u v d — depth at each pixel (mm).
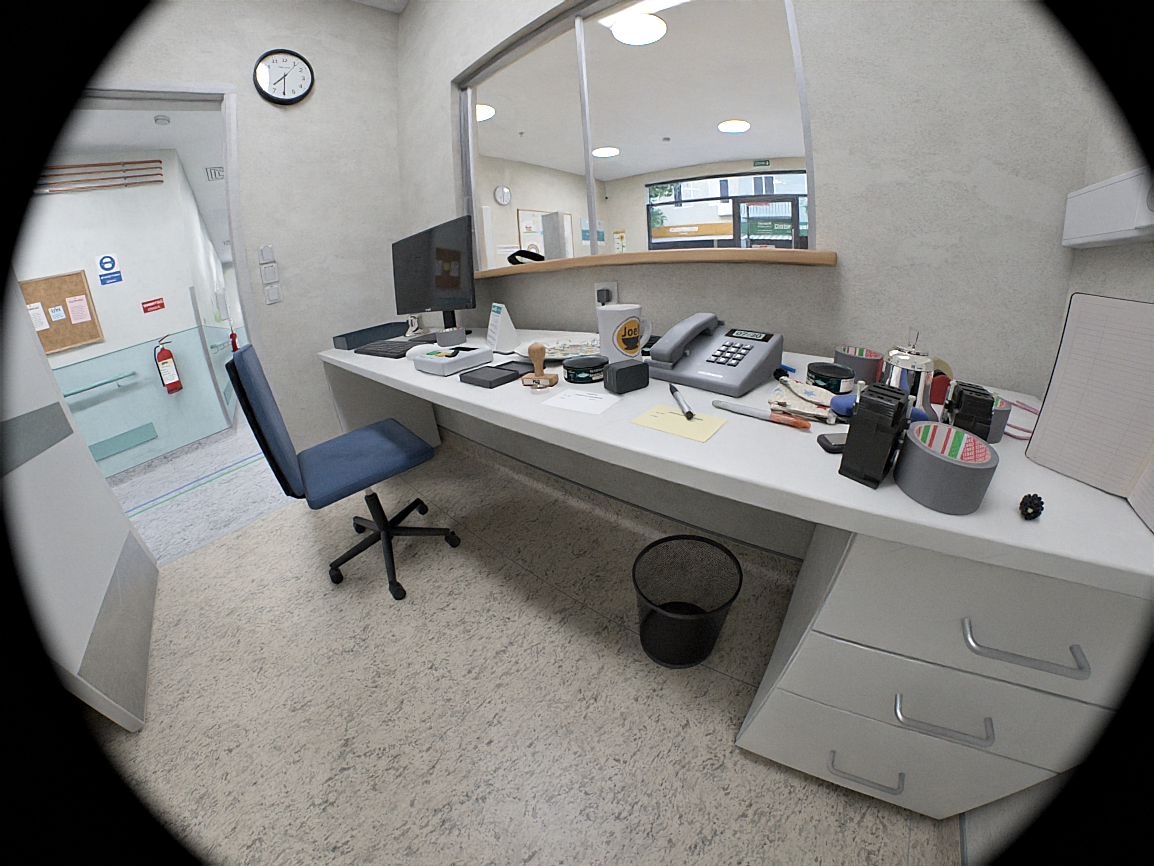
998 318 452
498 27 888
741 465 336
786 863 291
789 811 378
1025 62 235
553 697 707
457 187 1341
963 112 351
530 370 689
